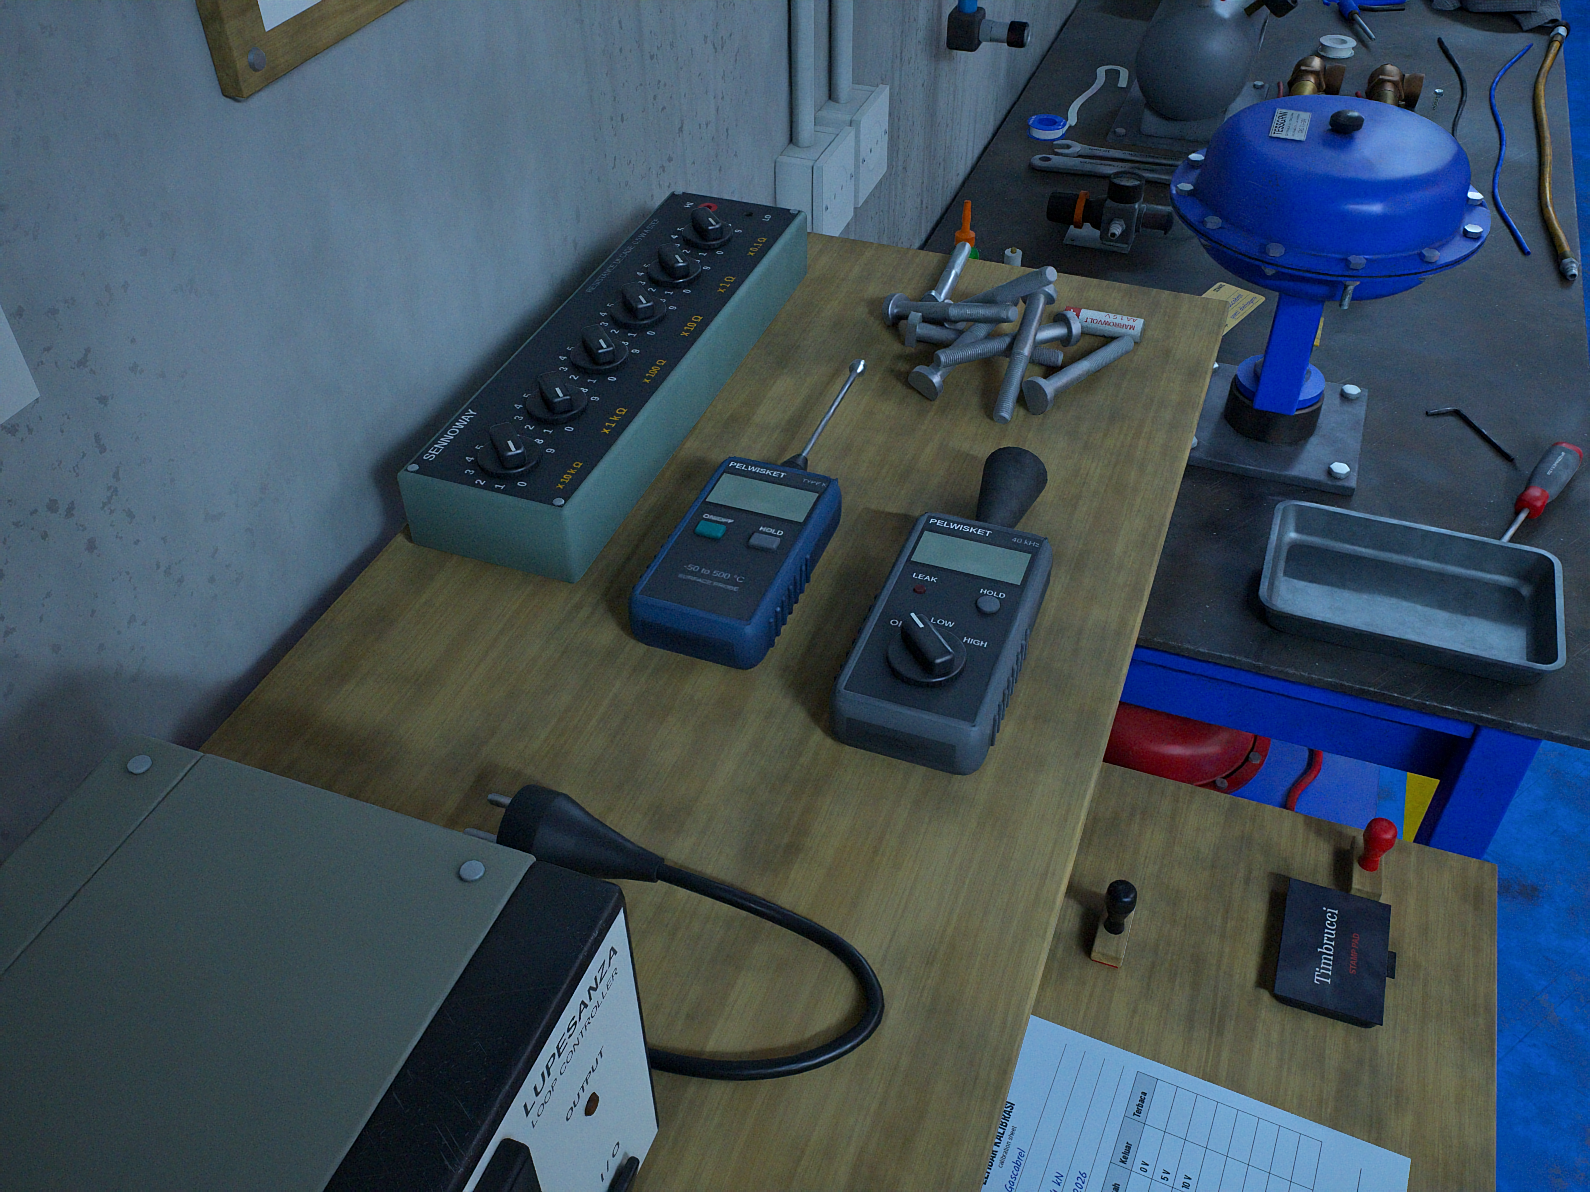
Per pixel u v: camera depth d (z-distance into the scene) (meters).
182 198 0.570
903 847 0.570
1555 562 1.207
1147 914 1.104
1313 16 2.284
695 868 0.564
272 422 0.654
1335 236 1.162
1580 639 1.186
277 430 0.659
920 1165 0.470
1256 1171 0.947
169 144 0.557
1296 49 2.179
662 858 0.543
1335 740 1.311
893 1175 0.468
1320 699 1.229
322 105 0.637
